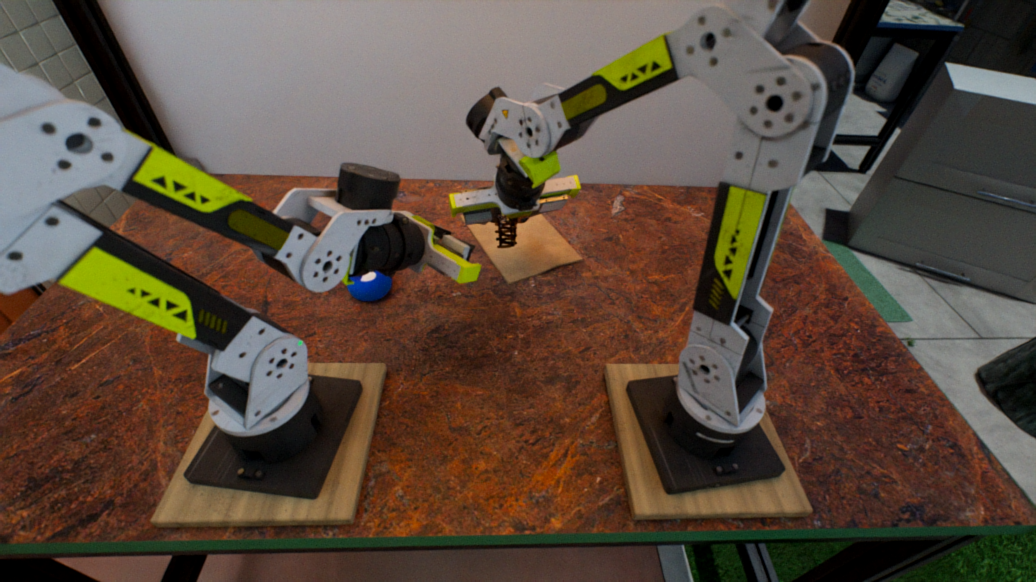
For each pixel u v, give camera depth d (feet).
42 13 4.391
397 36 2.607
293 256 1.360
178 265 2.492
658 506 1.647
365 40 2.616
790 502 1.681
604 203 3.137
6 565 1.996
